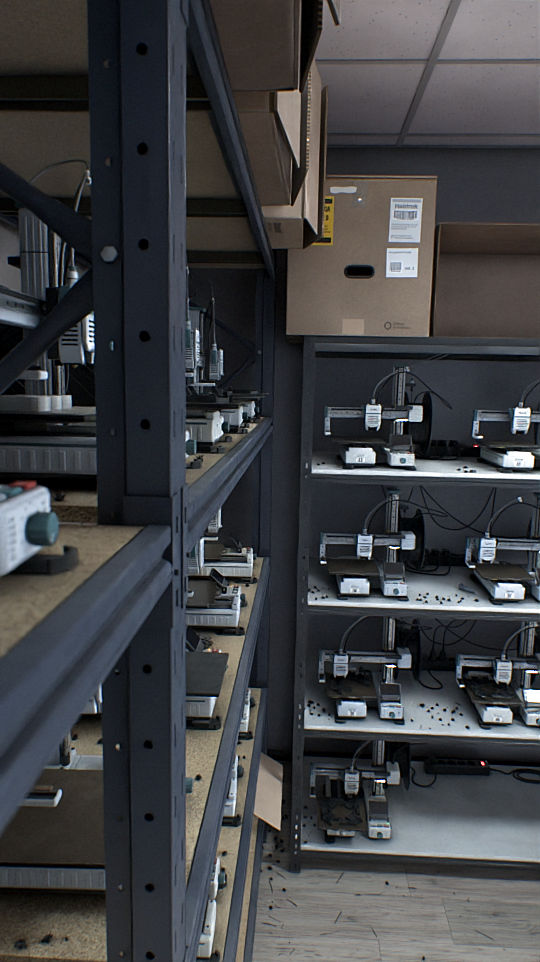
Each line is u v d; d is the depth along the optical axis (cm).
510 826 256.0
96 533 54.3
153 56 52.0
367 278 210.3
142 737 60.9
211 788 104.9
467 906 230.1
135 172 53.4
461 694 261.4
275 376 289.4
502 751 310.4
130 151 53.2
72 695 33.4
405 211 206.8
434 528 296.0
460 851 241.7
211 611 168.7
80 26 73.1
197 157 115.3
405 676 276.5
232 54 82.3
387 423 290.0
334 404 289.9
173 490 58.6
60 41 76.4
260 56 82.6
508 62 199.1
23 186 56.4
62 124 101.5
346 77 211.7
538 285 258.9
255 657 251.1
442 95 223.4
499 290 259.9
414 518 262.2
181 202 58.6
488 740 232.7
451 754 311.9
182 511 62.3
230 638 166.4
